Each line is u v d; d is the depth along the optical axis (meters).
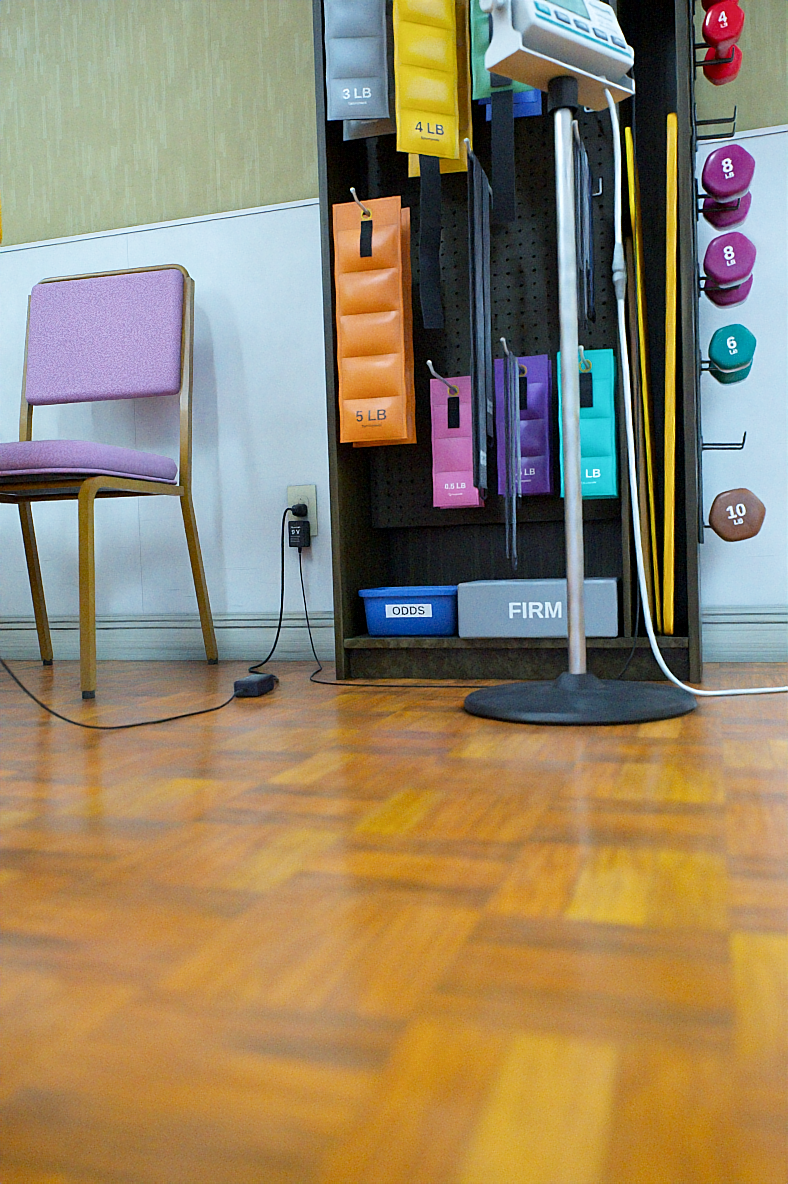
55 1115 0.411
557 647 1.706
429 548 2.078
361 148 1.962
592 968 0.538
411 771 1.041
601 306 1.832
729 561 1.923
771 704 1.397
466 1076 0.431
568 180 1.396
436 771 1.037
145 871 0.733
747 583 1.915
